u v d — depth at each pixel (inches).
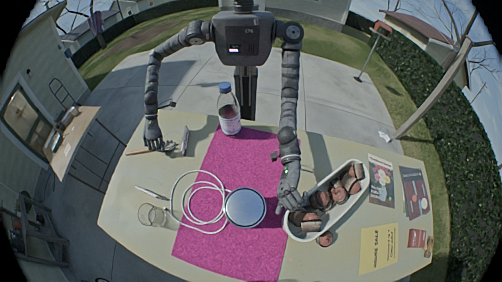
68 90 58.00
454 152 43.22
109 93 83.25
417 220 17.85
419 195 20.37
